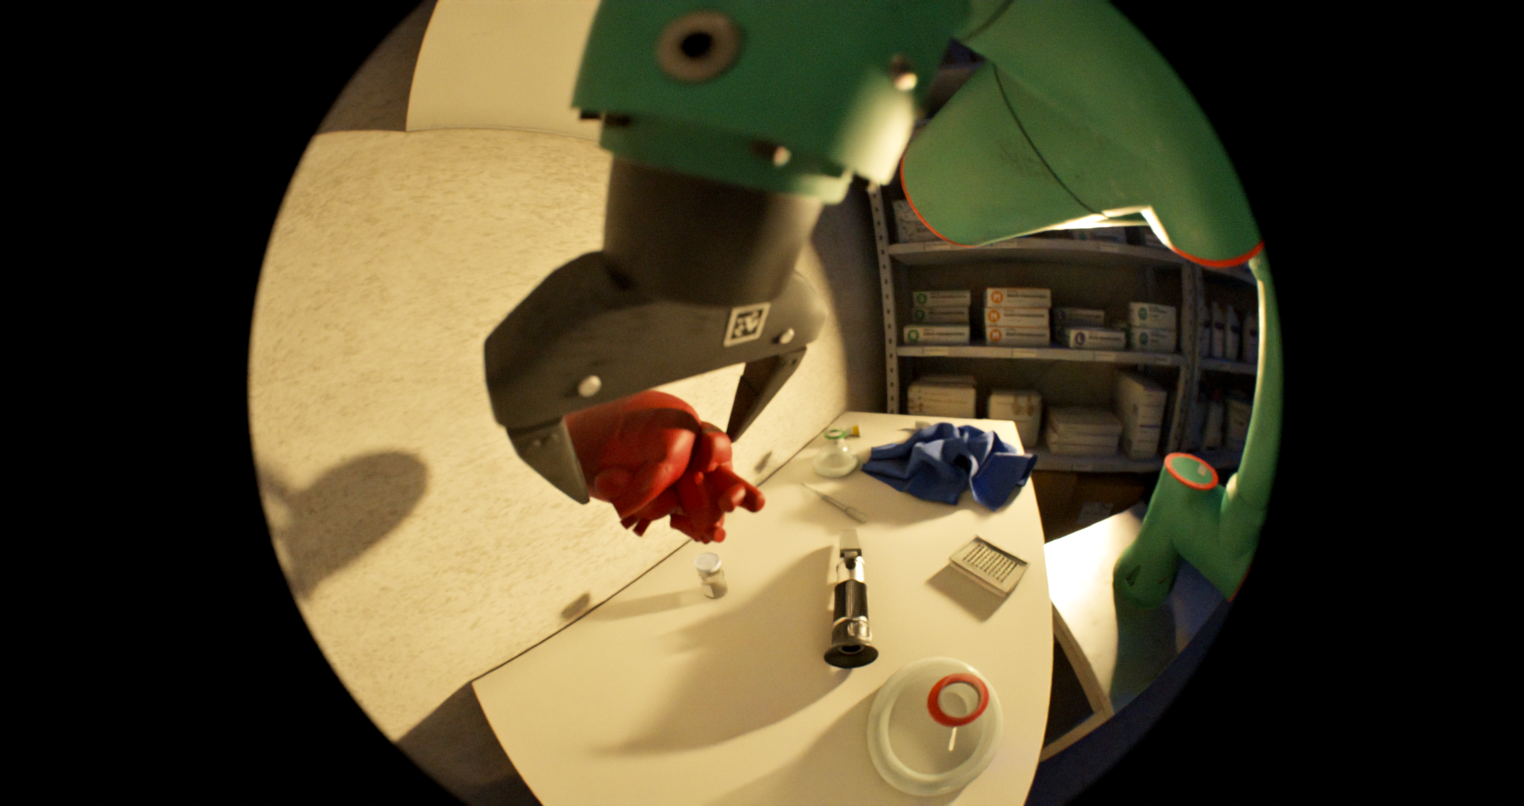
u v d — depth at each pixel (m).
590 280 0.067
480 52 0.068
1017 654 0.155
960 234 0.143
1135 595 0.175
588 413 0.156
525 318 0.065
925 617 0.237
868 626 0.217
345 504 0.080
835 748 0.126
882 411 1.277
